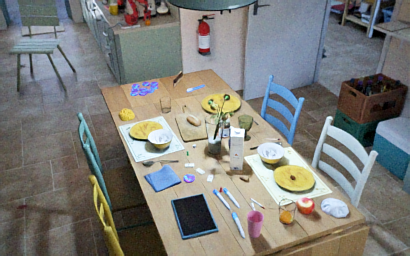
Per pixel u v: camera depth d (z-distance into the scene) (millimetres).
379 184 3158
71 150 3602
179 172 2124
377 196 3047
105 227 1600
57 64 5189
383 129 3233
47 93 4525
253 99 4334
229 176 2089
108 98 2839
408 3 3231
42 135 3815
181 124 2494
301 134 3748
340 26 6175
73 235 2774
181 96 2842
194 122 2457
